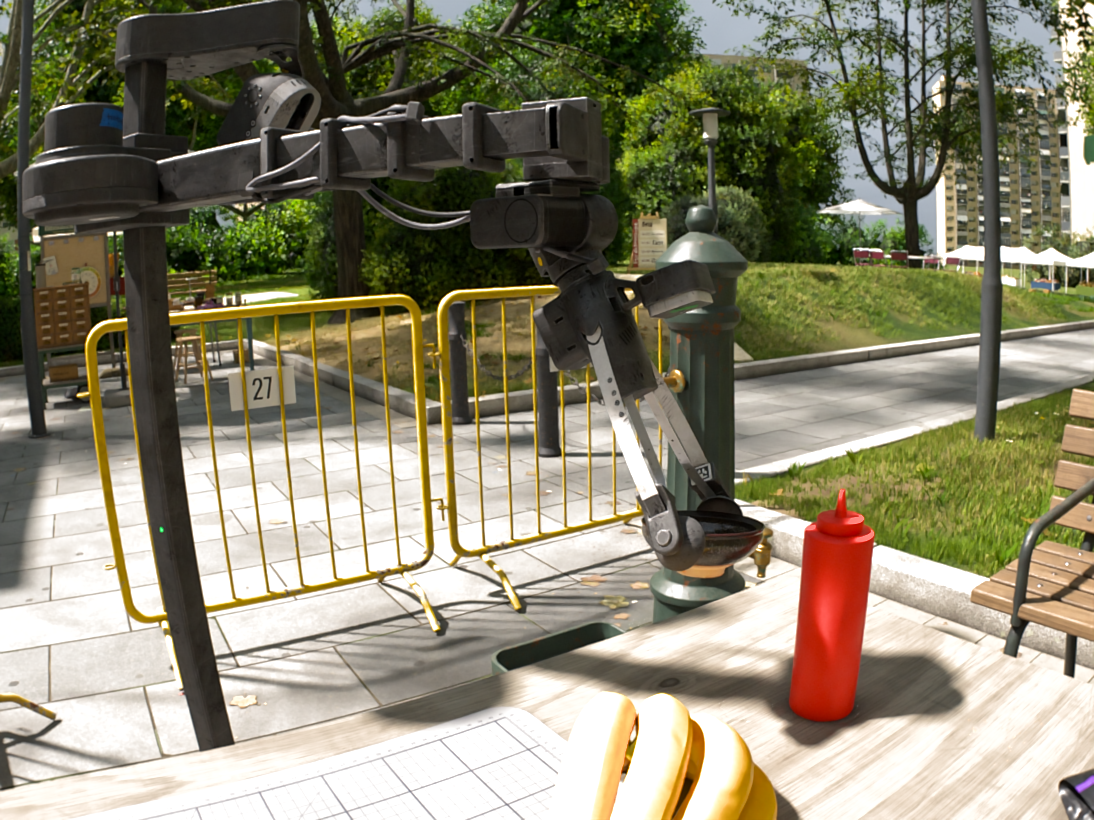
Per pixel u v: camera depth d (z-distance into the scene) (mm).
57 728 1711
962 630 2237
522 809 507
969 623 2252
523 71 24867
